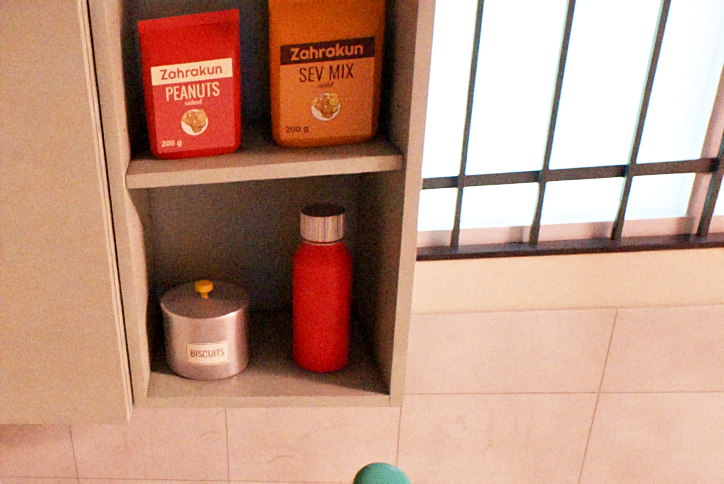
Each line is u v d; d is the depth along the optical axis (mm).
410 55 727
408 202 779
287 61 810
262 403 927
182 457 1315
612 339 1073
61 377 916
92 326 873
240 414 1250
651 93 939
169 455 1318
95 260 832
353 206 1042
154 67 827
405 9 739
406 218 787
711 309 1028
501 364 1123
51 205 811
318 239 883
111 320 865
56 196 805
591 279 1049
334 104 812
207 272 1130
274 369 979
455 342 1120
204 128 844
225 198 1070
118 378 901
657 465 1153
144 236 1017
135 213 924
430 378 1155
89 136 767
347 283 904
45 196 807
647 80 933
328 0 793
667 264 1020
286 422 1241
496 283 1076
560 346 1092
